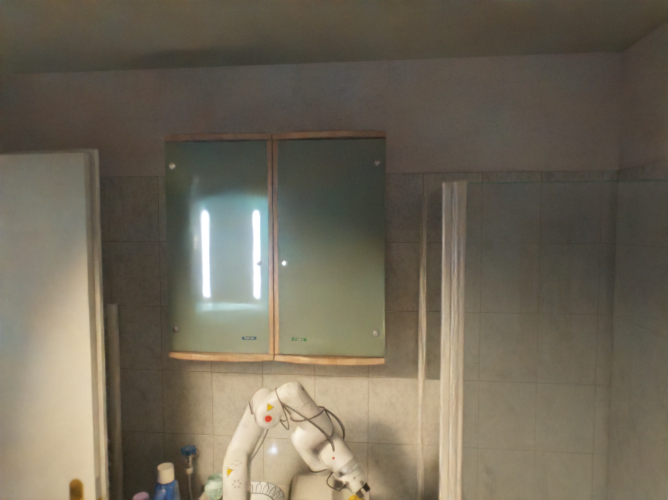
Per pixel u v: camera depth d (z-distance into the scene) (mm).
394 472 1748
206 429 1817
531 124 1630
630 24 1366
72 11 1276
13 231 1280
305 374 1762
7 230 1283
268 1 1220
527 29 1401
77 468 1289
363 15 1304
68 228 1249
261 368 1779
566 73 1608
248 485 1334
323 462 1365
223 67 1733
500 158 1648
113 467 1785
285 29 1398
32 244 1272
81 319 1259
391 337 1719
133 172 1794
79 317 1260
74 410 1280
